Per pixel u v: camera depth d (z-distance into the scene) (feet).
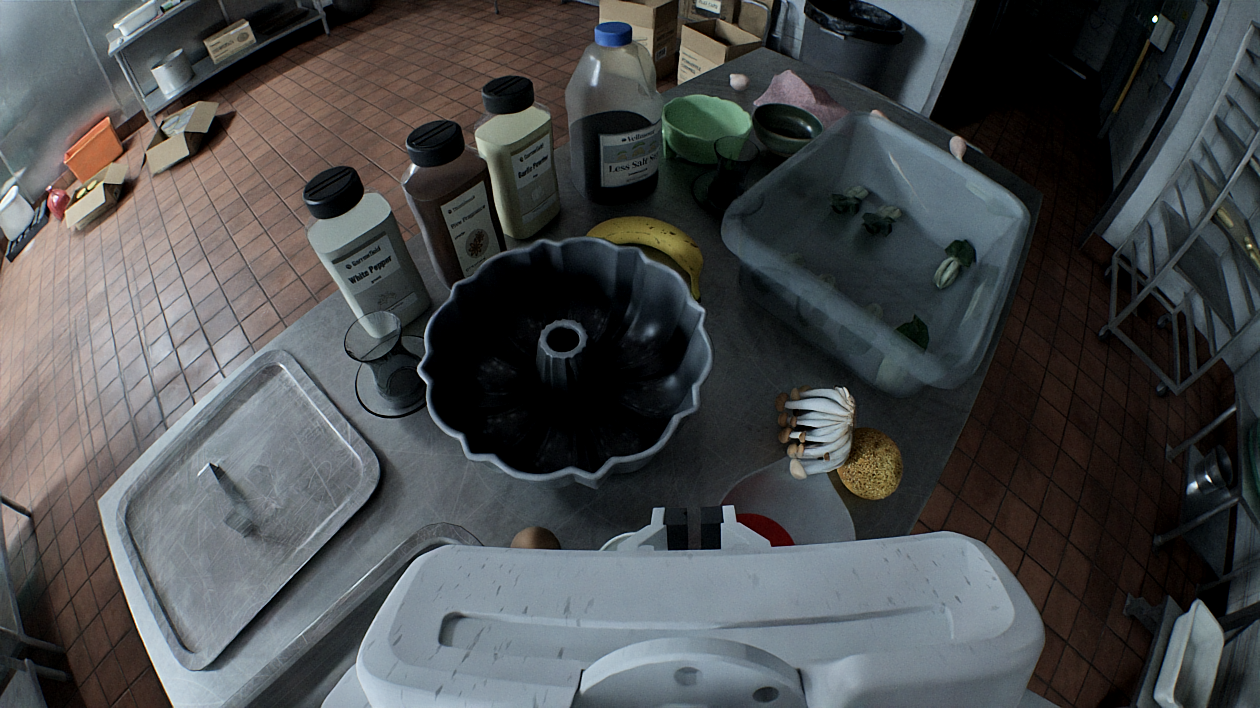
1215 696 1.896
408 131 7.873
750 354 1.774
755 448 1.581
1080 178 7.738
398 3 12.387
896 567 0.432
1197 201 4.013
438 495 1.505
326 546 1.405
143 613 1.214
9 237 7.034
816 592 0.422
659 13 7.399
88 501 4.228
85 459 4.532
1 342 5.747
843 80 3.009
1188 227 3.507
